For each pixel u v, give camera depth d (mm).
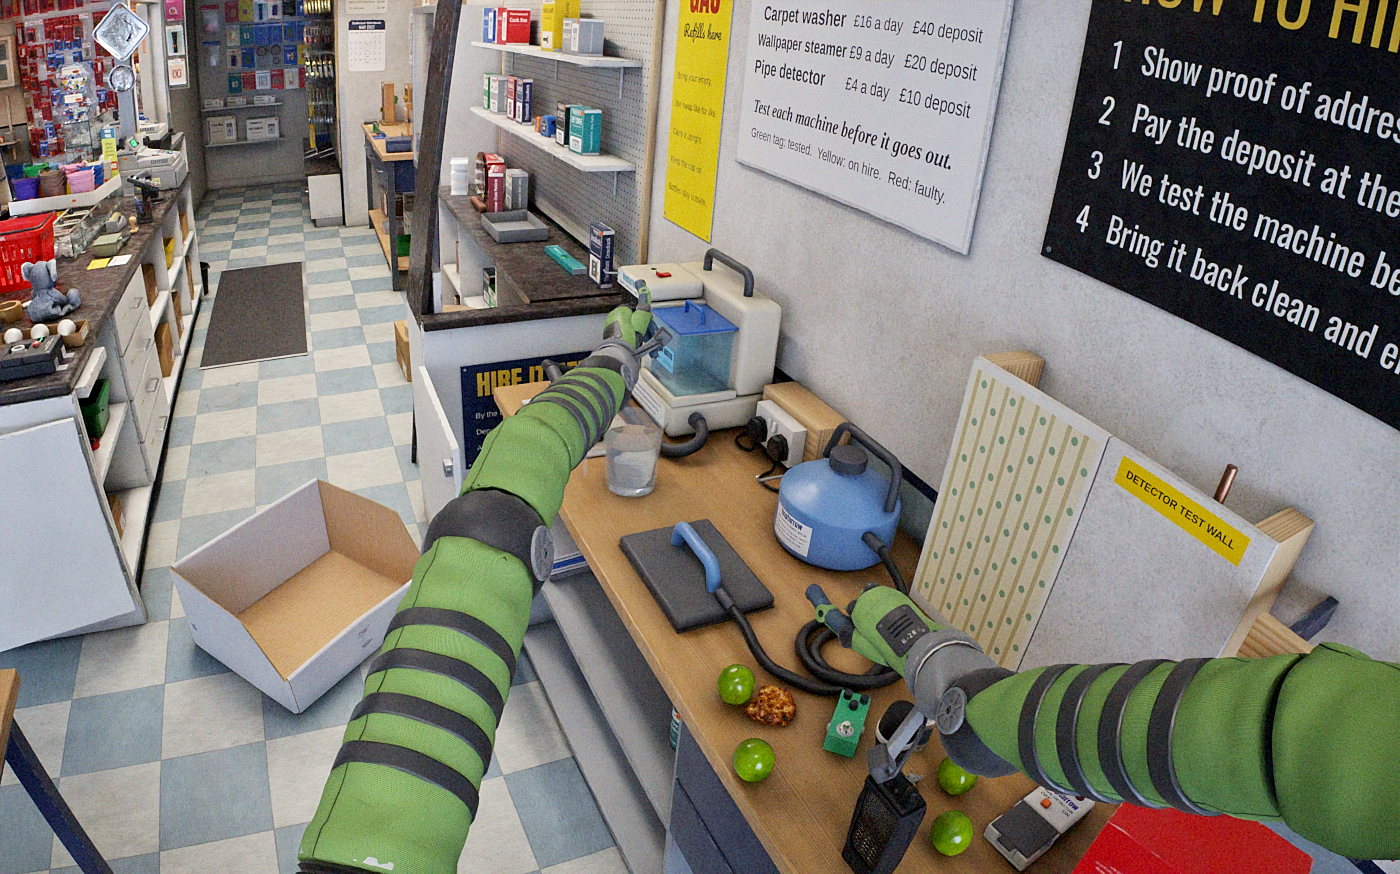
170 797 1711
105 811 1627
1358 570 762
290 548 2480
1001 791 1008
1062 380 1153
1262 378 855
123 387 2474
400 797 431
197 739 1886
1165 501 887
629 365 979
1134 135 953
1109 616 985
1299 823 252
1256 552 779
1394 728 221
